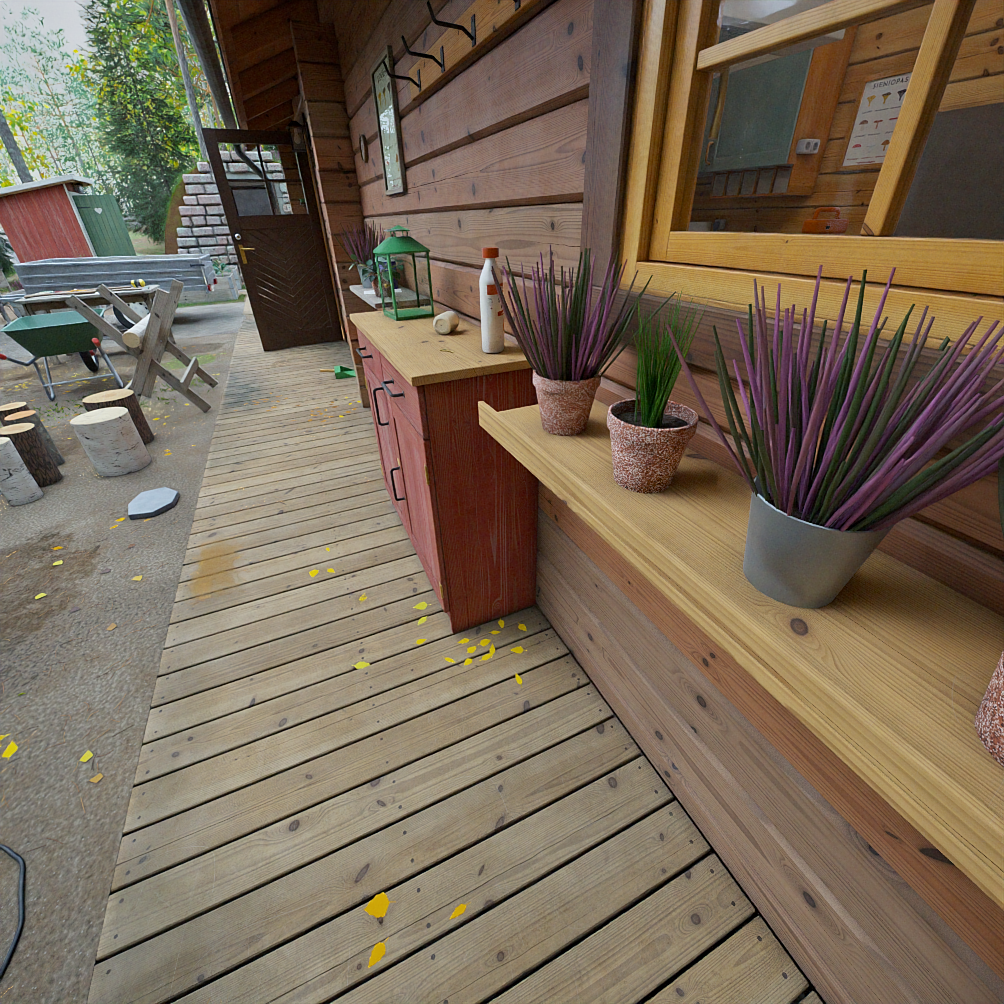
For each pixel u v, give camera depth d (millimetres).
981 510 443
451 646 1495
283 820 1067
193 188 10101
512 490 1351
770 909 868
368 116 2167
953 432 307
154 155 21221
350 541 2000
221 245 10848
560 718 1270
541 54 891
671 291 738
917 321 455
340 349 5019
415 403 1133
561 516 1297
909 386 458
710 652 858
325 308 5148
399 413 1374
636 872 964
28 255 10184
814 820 722
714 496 650
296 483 2457
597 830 1034
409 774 1150
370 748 1211
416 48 1447
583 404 804
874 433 320
